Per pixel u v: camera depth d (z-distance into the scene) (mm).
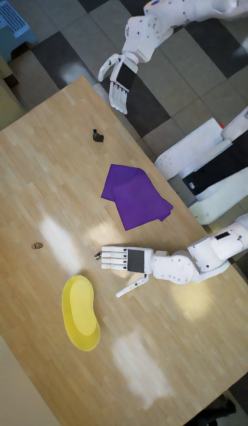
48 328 711
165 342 708
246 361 702
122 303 721
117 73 642
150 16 568
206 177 917
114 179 759
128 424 679
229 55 1692
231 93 1655
